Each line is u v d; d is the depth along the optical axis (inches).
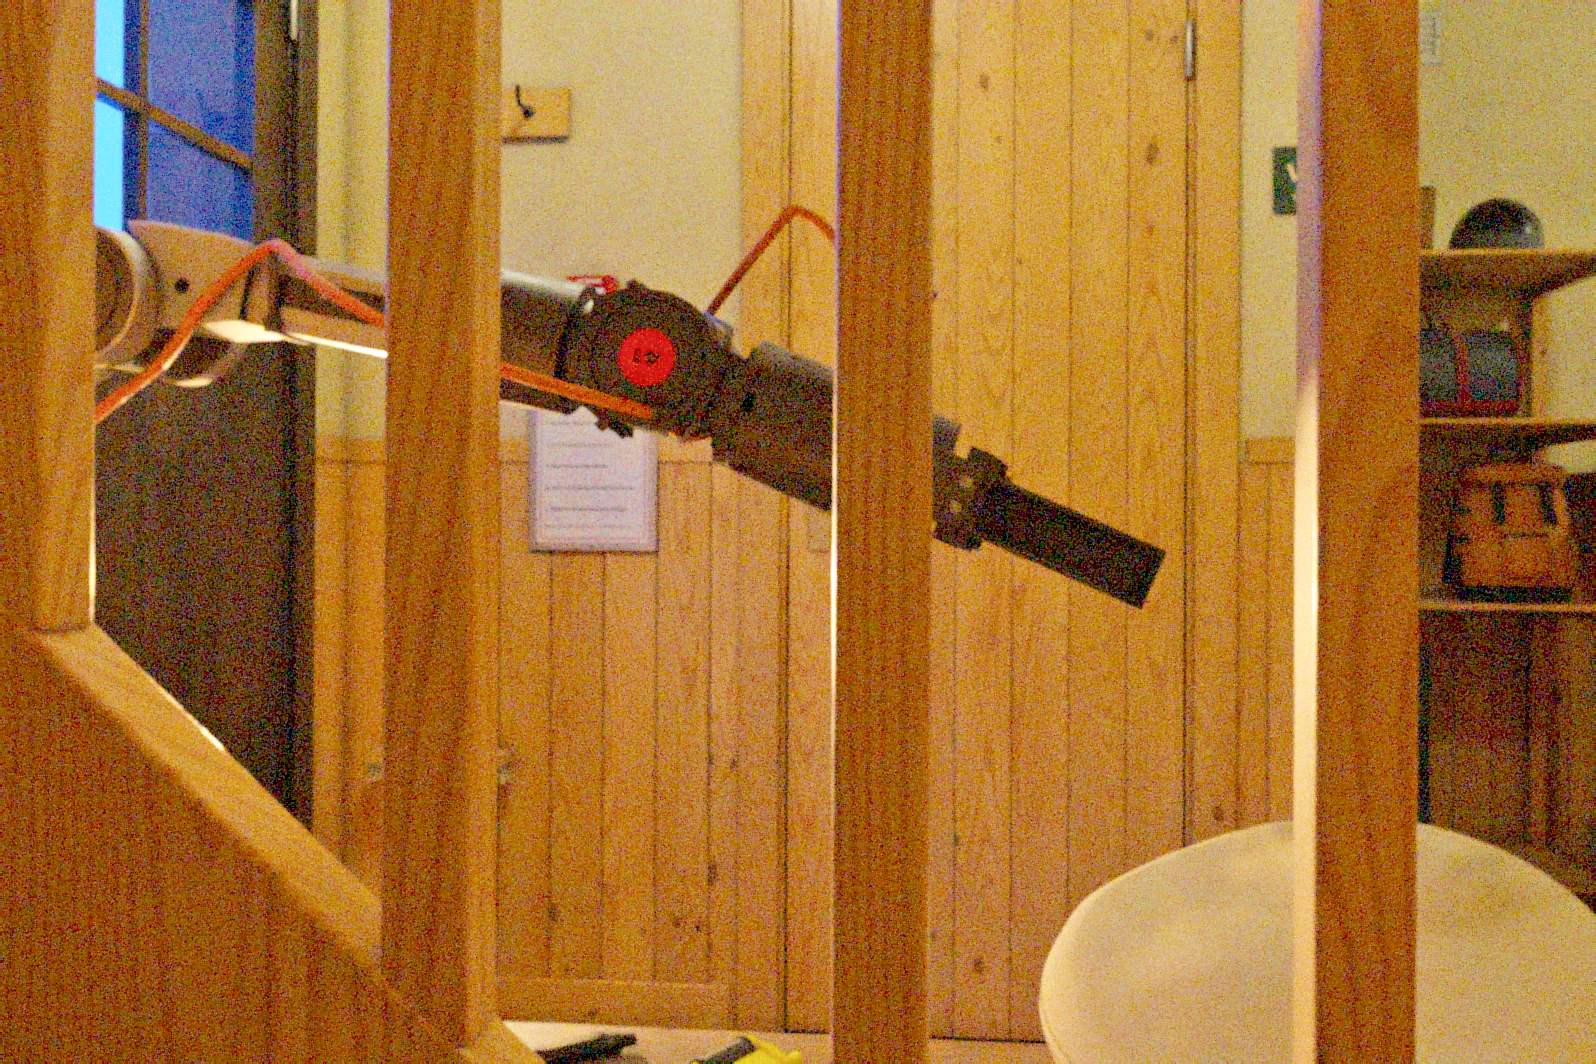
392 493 14.08
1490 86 150.11
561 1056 30.38
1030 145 100.55
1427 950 24.44
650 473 102.58
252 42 91.75
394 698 14.06
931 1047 31.68
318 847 15.13
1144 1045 23.05
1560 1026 22.30
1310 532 13.41
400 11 14.10
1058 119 100.36
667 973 102.57
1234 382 98.33
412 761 14.04
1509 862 27.03
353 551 105.17
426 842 14.02
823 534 101.67
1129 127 99.88
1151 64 99.72
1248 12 98.91
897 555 13.56
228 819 14.29
